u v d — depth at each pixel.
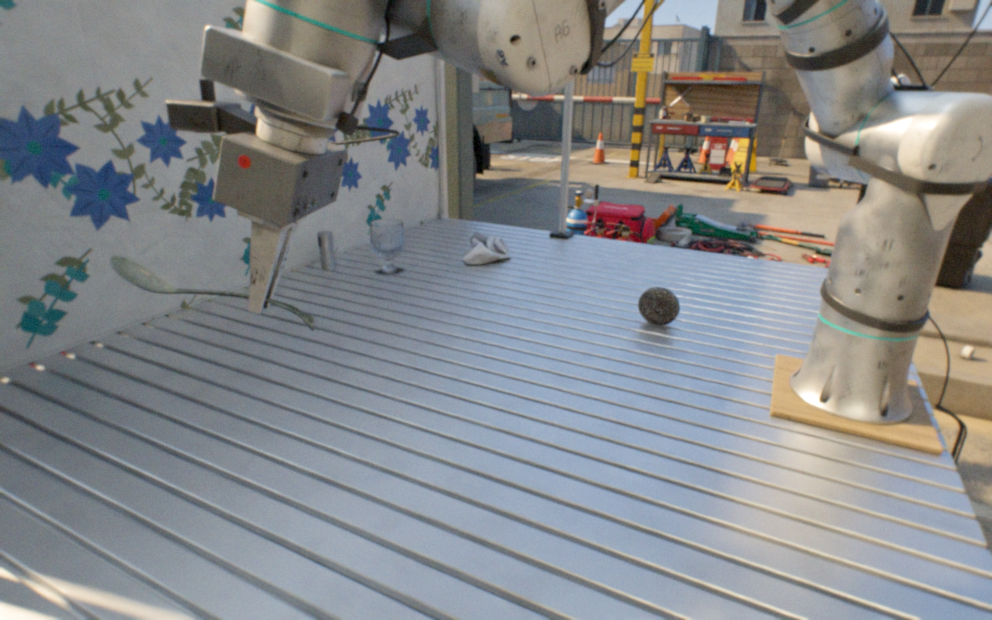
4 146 0.823
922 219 0.674
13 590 0.501
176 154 1.056
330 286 1.260
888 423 0.758
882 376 0.750
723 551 0.557
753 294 1.257
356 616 0.482
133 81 0.966
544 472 0.666
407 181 1.716
